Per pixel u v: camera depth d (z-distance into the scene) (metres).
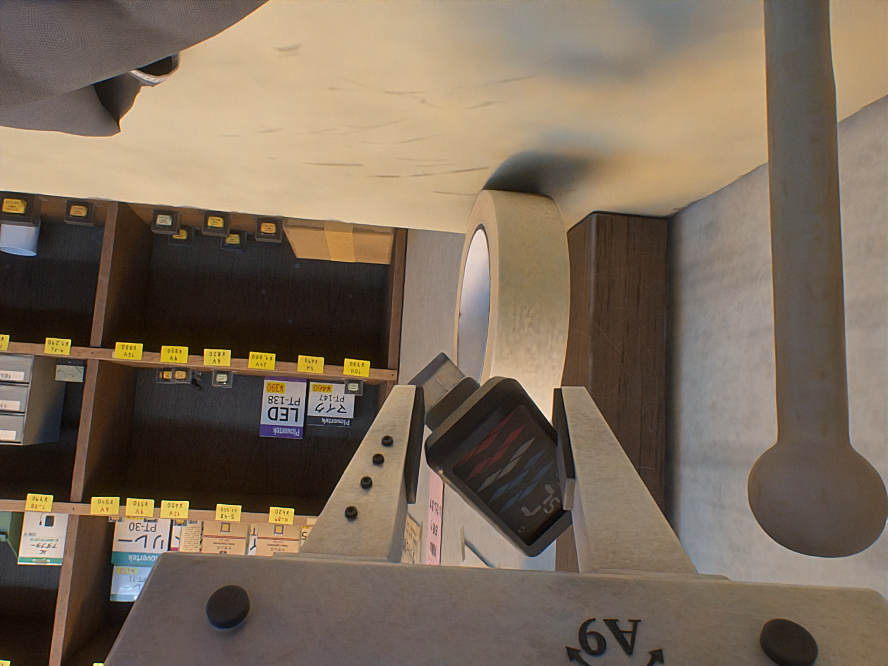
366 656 0.083
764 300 0.231
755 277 0.237
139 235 1.551
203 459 1.615
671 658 0.079
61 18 0.096
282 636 0.087
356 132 0.226
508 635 0.084
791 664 0.076
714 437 0.255
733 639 0.081
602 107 0.197
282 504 1.475
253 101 0.208
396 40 0.169
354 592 0.091
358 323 1.696
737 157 0.225
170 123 0.229
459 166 0.250
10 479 1.567
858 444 0.186
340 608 0.089
